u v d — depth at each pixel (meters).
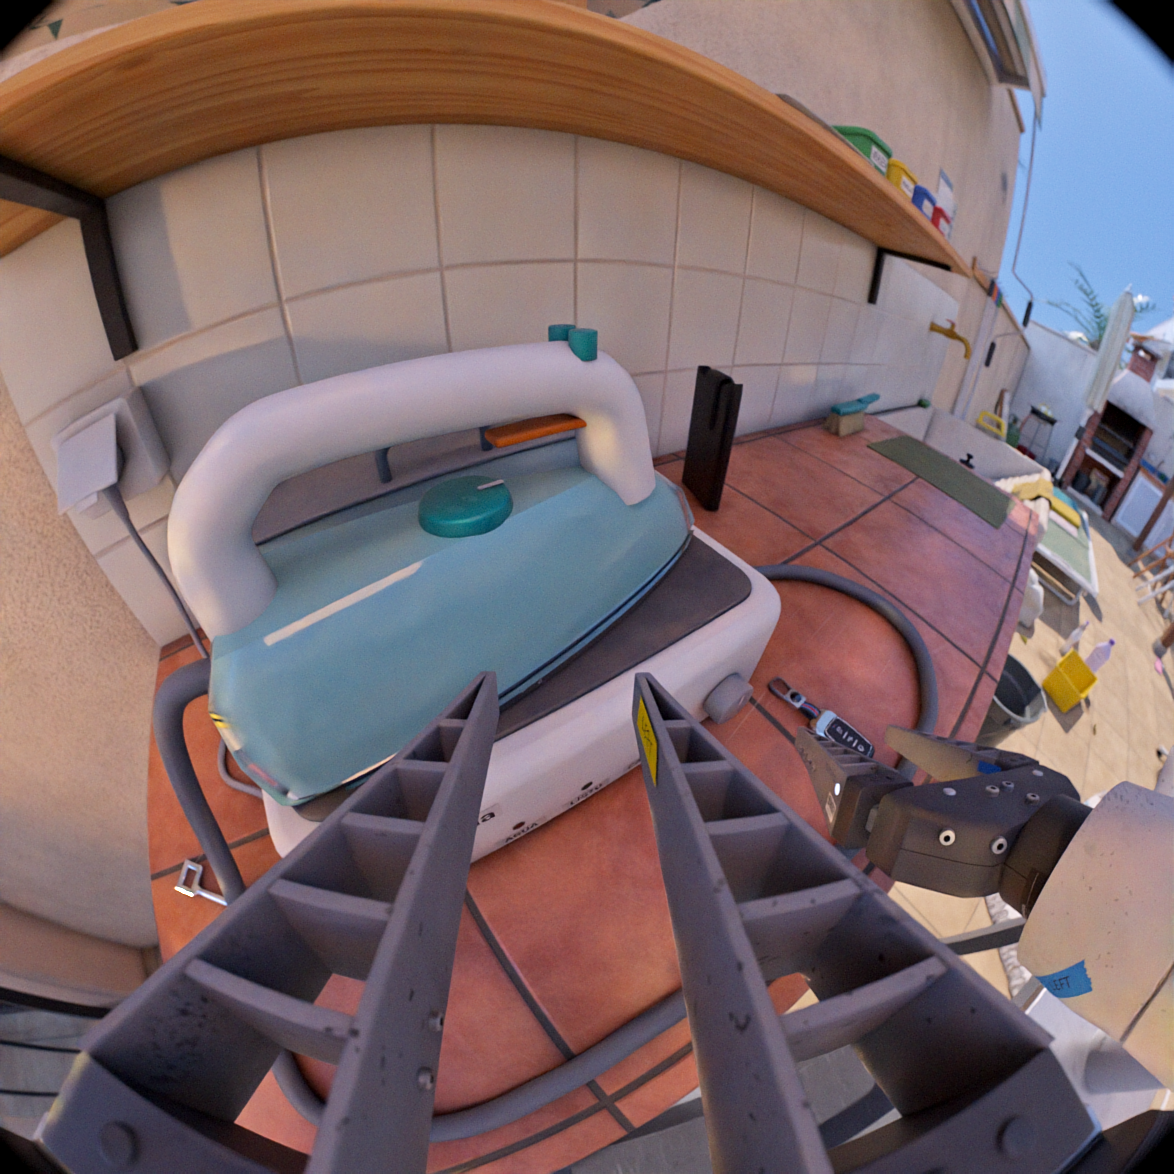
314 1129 0.085
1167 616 1.539
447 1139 0.094
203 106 0.072
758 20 0.198
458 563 0.158
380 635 0.141
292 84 0.093
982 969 0.566
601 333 0.449
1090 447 2.735
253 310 0.241
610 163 0.308
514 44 0.107
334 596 0.138
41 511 0.188
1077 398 2.861
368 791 0.059
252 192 0.175
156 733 0.129
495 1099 0.118
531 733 0.189
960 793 0.116
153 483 0.232
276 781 0.129
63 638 0.249
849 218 0.441
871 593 0.386
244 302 0.231
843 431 0.758
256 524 0.212
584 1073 0.128
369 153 0.205
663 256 0.417
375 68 0.106
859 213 0.391
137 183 0.106
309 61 0.078
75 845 0.330
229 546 0.112
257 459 0.103
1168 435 1.778
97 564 0.254
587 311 0.421
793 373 0.693
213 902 0.177
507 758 0.180
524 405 0.149
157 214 0.136
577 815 0.254
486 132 0.237
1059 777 0.107
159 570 0.262
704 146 0.278
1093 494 2.927
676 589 0.254
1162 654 1.215
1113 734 0.980
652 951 0.190
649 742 0.085
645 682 0.103
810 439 0.727
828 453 0.684
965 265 0.463
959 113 0.392
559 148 0.276
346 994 0.156
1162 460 1.929
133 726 0.355
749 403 0.675
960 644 0.351
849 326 0.701
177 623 0.341
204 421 0.267
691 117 0.208
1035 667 1.332
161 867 0.181
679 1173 0.256
